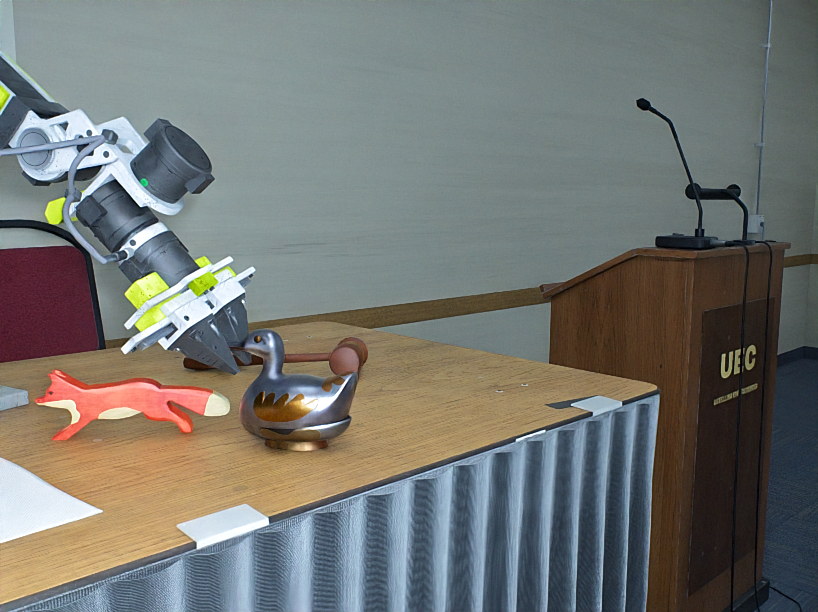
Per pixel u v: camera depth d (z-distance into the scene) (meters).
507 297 3.598
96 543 0.555
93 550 0.544
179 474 0.694
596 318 2.175
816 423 4.473
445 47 3.165
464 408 0.916
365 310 3.007
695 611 2.168
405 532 0.695
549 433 0.835
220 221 2.541
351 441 0.790
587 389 1.009
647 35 4.205
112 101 2.259
